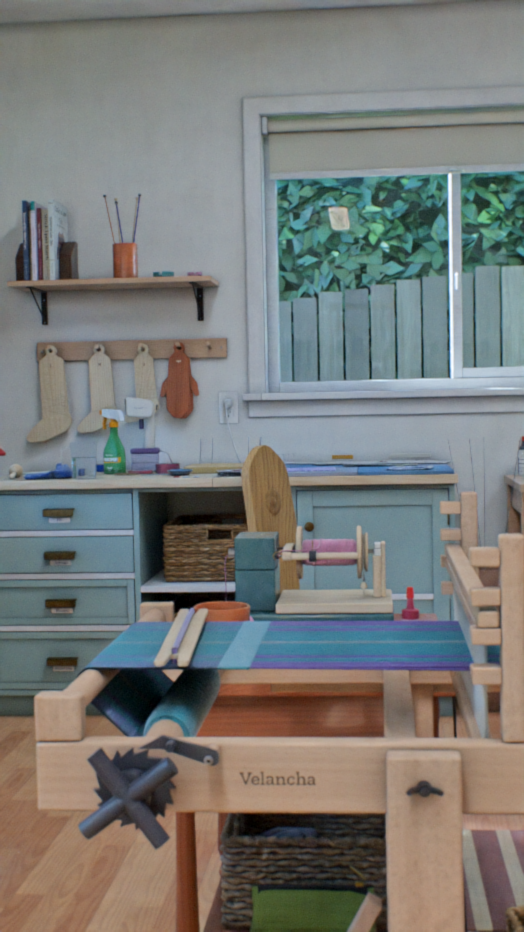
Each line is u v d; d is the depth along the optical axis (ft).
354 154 15.400
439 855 3.418
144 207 15.495
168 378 15.375
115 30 15.428
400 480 13.322
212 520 15.182
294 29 15.239
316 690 5.282
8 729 13.435
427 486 13.405
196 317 15.500
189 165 15.423
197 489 13.623
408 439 15.340
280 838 6.665
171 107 15.410
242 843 6.658
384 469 13.739
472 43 15.063
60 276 15.027
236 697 5.996
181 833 6.034
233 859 6.665
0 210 15.653
